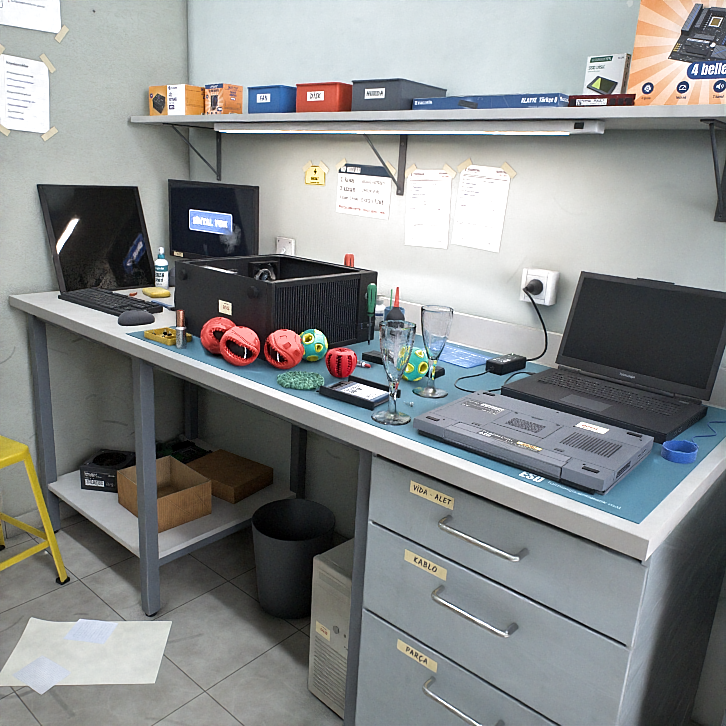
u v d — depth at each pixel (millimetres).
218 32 2288
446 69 1727
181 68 2406
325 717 1616
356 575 1300
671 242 1435
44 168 2124
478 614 1099
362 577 1290
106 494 2223
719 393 1401
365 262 2021
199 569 2176
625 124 1340
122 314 1804
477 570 1085
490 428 1120
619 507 934
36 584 2054
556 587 992
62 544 2273
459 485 1043
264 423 2484
